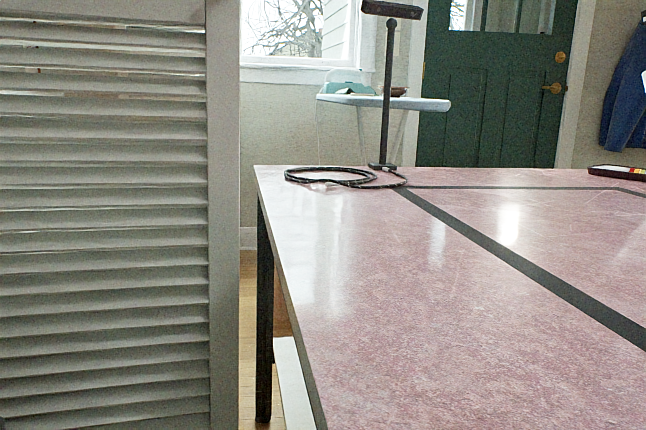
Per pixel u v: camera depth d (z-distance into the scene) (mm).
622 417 344
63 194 730
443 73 3017
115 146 737
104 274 772
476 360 408
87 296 772
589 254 696
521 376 388
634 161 3322
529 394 365
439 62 2999
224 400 844
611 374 396
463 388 369
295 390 1233
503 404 352
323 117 2973
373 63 2924
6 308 739
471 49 3009
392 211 902
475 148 3158
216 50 722
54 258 747
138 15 688
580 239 767
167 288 802
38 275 752
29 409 776
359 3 2891
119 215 754
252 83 2874
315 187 1095
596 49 3119
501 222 852
